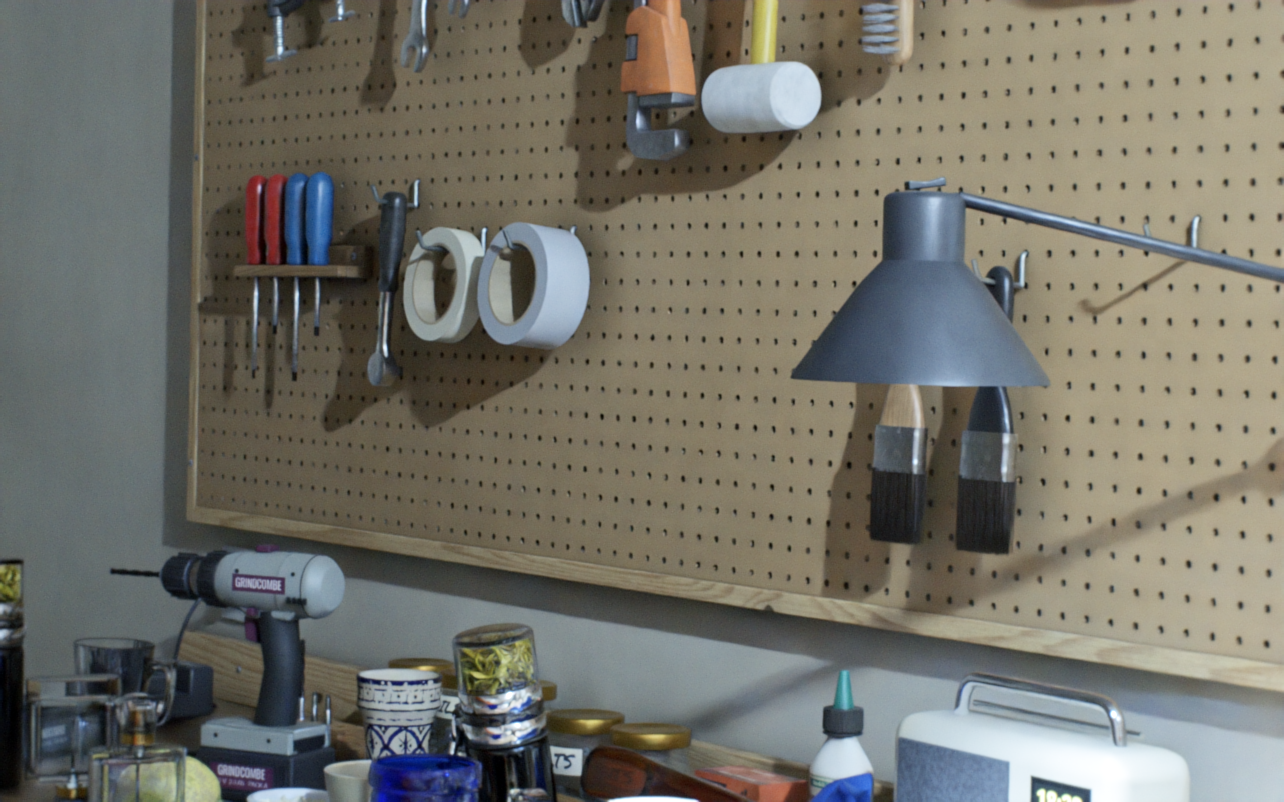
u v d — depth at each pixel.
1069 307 2.178
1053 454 2.192
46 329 3.688
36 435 3.711
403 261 2.944
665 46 2.501
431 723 2.599
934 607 2.299
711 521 2.531
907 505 2.260
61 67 3.654
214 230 3.270
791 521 2.449
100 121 3.564
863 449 2.368
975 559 2.261
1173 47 2.094
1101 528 2.151
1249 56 2.036
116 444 3.527
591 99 2.679
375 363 2.896
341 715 3.052
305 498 3.103
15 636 2.635
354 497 3.021
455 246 2.763
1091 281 2.160
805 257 2.429
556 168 2.724
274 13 3.085
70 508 3.630
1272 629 2.018
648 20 2.521
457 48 2.863
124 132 3.511
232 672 3.245
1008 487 2.180
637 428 2.620
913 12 2.321
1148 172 2.114
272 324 3.099
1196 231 2.071
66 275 3.641
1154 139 2.109
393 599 3.008
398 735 2.577
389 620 3.014
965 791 2.113
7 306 3.784
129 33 3.501
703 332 2.541
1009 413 2.183
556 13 2.725
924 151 2.310
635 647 2.666
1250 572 2.034
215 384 3.267
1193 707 2.112
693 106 2.554
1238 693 2.077
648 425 2.606
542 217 2.743
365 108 3.005
